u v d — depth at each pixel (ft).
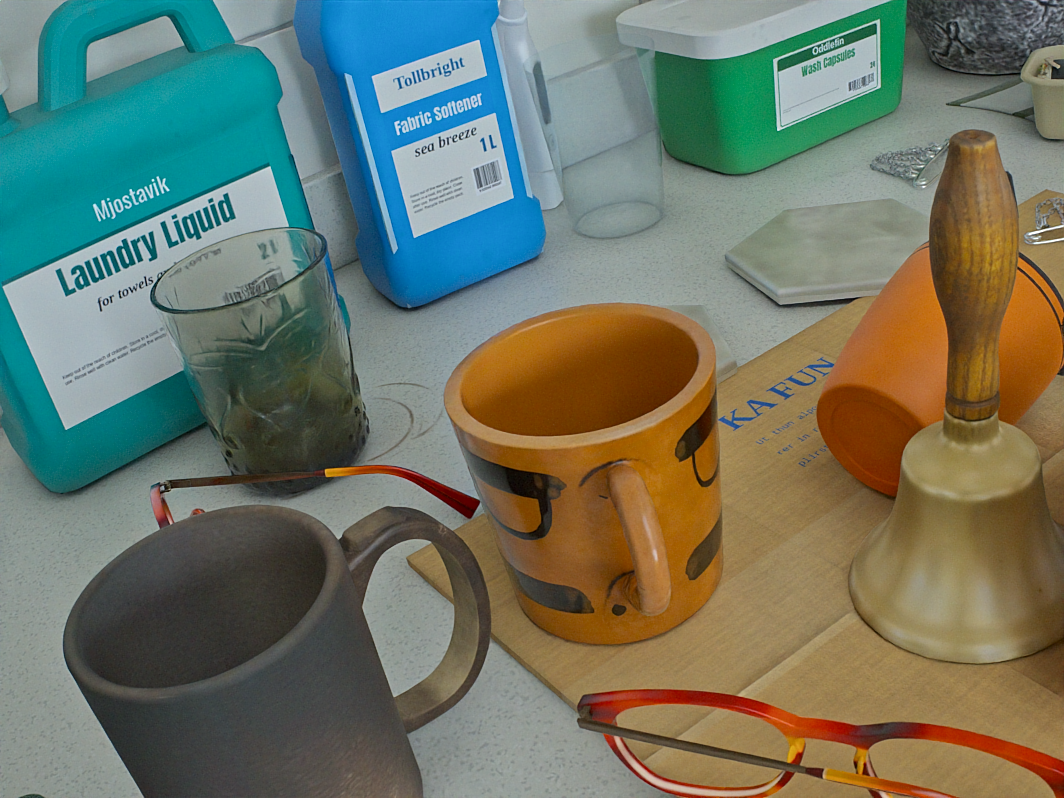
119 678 1.119
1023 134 2.376
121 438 1.888
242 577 1.203
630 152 2.693
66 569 1.713
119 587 1.130
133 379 1.880
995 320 1.106
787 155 2.470
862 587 1.302
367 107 1.998
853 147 2.477
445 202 2.137
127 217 1.788
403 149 2.057
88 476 1.879
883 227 2.049
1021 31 2.573
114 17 1.757
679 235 2.263
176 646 1.199
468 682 1.277
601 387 1.442
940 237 1.074
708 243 2.209
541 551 1.271
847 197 2.268
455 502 1.616
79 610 1.074
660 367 1.389
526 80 2.337
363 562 1.138
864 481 1.471
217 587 1.203
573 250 2.297
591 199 2.498
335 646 1.027
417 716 1.248
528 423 1.436
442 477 1.725
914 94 2.686
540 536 1.255
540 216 2.243
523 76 2.333
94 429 1.859
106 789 1.314
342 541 1.152
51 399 1.806
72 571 1.706
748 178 2.436
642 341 1.388
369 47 1.944
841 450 1.465
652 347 1.383
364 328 2.190
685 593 1.318
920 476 1.204
